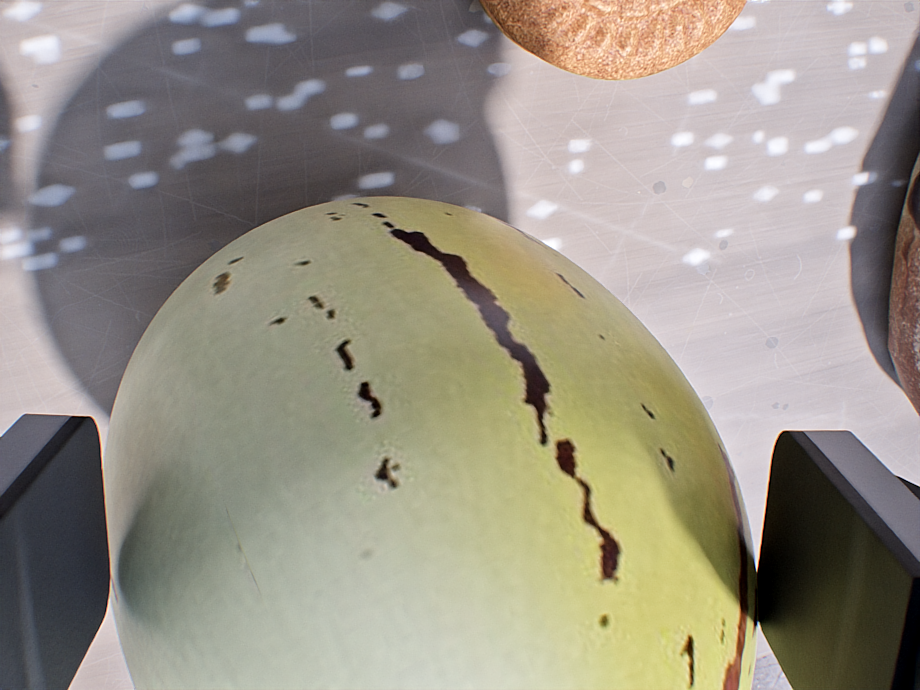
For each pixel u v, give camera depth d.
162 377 0.121
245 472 0.105
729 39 0.176
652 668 0.096
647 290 0.189
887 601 0.084
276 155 0.163
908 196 0.190
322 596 0.096
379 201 0.135
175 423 0.114
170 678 0.105
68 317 0.162
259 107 0.159
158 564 0.108
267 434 0.106
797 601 0.106
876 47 0.182
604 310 0.122
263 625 0.098
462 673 0.092
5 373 0.162
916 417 0.219
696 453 0.113
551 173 0.176
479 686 0.091
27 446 0.100
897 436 0.219
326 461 0.102
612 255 0.185
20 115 0.149
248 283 0.122
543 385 0.107
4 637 0.084
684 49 0.161
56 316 0.162
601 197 0.180
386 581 0.095
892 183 0.196
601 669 0.094
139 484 0.115
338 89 0.161
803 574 0.104
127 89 0.153
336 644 0.094
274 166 0.163
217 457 0.108
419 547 0.096
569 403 0.107
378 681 0.092
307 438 0.104
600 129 0.176
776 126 0.184
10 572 0.086
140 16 0.149
